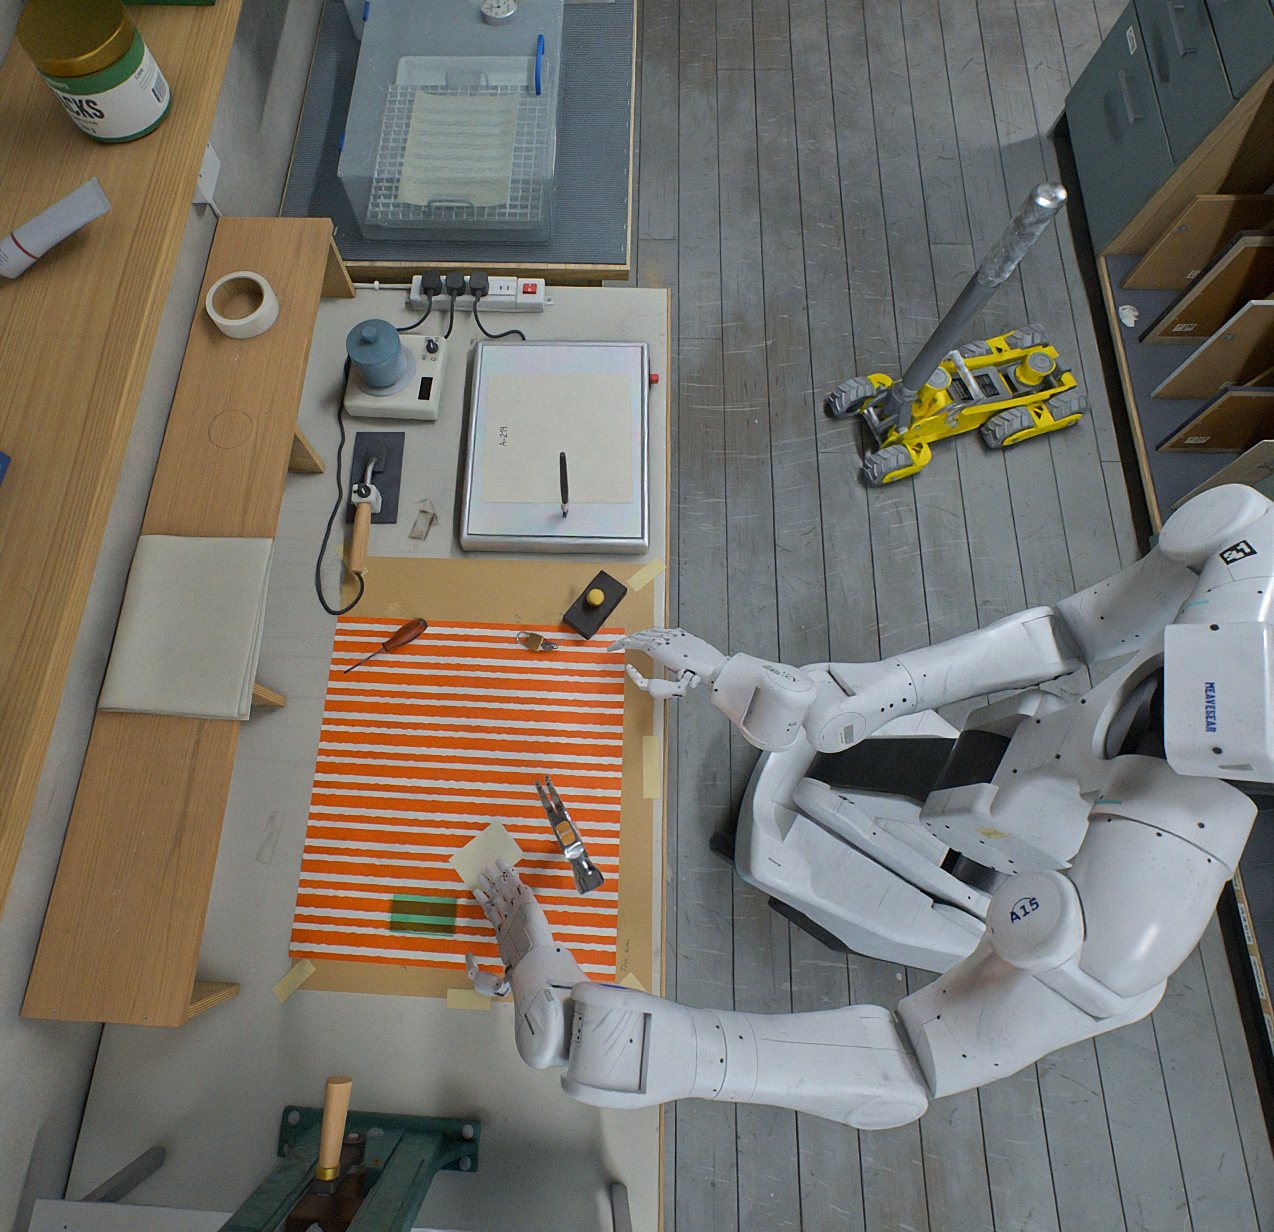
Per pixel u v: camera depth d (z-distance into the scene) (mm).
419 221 1357
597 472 1189
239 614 988
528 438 1214
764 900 1847
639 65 2757
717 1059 716
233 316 1152
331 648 1160
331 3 1613
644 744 1094
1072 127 2403
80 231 716
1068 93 2434
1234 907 1785
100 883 896
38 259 707
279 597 1190
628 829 1058
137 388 674
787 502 2181
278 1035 993
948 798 1037
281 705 1120
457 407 1286
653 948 1008
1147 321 2179
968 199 2503
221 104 1231
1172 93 1990
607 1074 684
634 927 1017
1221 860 607
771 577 2111
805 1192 1656
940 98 2647
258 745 1116
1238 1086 1689
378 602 1180
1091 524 2122
